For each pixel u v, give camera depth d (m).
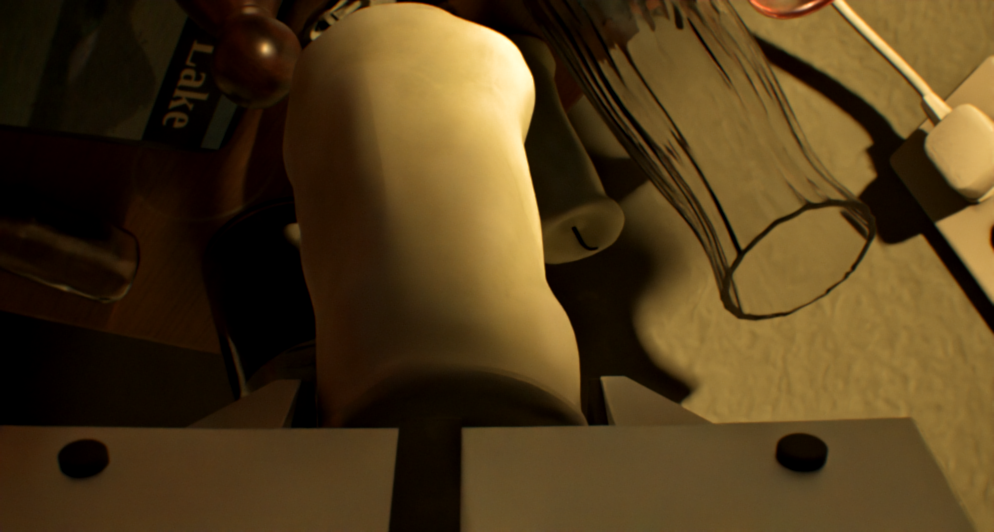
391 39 0.253
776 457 0.139
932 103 0.511
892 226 0.539
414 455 0.138
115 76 0.521
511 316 0.195
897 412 0.518
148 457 0.139
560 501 0.132
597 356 0.658
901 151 0.537
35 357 1.246
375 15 0.256
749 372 0.582
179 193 0.607
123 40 0.508
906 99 0.546
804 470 0.137
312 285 0.222
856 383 0.537
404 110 0.238
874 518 0.128
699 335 0.609
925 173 0.525
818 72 0.586
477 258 0.202
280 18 0.531
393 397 0.176
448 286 0.195
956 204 0.511
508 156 0.248
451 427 0.144
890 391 0.523
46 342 1.230
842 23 0.581
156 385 1.024
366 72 0.244
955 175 0.492
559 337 0.198
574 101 0.658
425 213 0.210
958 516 0.128
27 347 1.269
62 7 0.485
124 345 1.086
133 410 1.048
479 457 0.140
